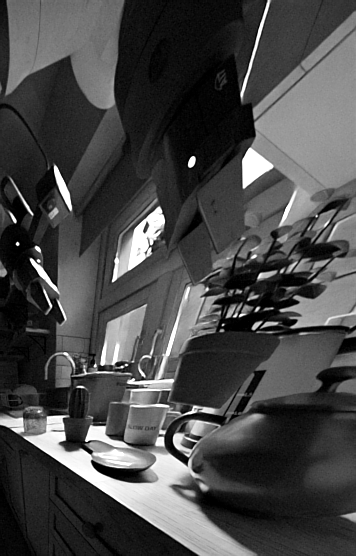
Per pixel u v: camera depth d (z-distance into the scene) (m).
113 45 0.178
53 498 0.527
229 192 0.178
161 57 0.157
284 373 0.294
